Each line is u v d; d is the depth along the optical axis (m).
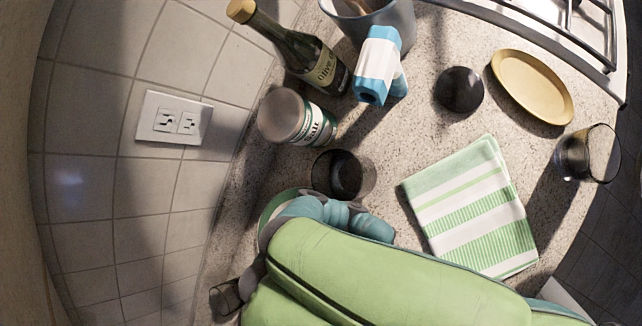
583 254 0.659
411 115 0.365
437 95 0.334
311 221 0.054
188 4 0.205
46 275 0.123
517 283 0.260
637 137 0.449
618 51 0.141
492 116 0.300
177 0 0.191
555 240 0.233
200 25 0.235
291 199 0.452
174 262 0.389
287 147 0.482
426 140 0.352
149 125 0.242
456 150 0.328
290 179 0.476
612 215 0.565
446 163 0.320
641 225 0.390
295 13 0.349
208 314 0.575
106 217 0.229
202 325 0.573
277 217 0.061
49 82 0.107
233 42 0.290
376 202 0.389
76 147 0.164
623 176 0.529
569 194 0.226
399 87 0.330
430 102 0.349
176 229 0.363
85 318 0.206
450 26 0.328
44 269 0.121
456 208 0.316
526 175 0.270
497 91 0.294
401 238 0.365
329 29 0.423
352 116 0.415
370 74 0.232
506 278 0.271
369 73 0.232
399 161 0.373
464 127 0.322
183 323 0.499
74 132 0.156
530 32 0.251
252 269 0.062
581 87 0.209
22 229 0.074
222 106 0.336
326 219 0.091
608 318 0.413
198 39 0.244
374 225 0.086
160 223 0.326
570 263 0.702
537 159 0.261
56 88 0.118
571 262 0.699
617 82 0.156
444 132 0.338
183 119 0.282
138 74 0.202
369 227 0.087
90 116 0.169
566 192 0.230
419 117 0.358
